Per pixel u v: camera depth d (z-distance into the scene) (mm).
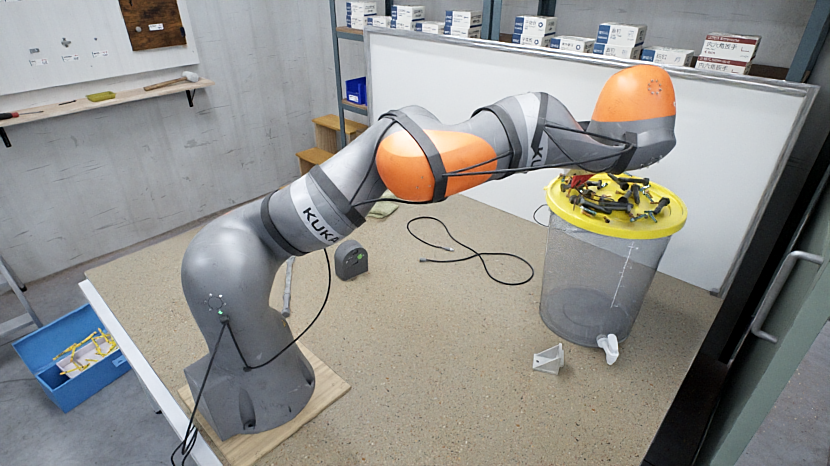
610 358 1104
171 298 1356
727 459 1006
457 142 696
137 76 2583
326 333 1230
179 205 3038
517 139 724
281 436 953
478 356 1158
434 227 1712
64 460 1643
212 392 894
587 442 949
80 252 2687
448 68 1741
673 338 1209
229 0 2806
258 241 842
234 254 792
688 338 1208
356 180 786
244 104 3125
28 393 1900
